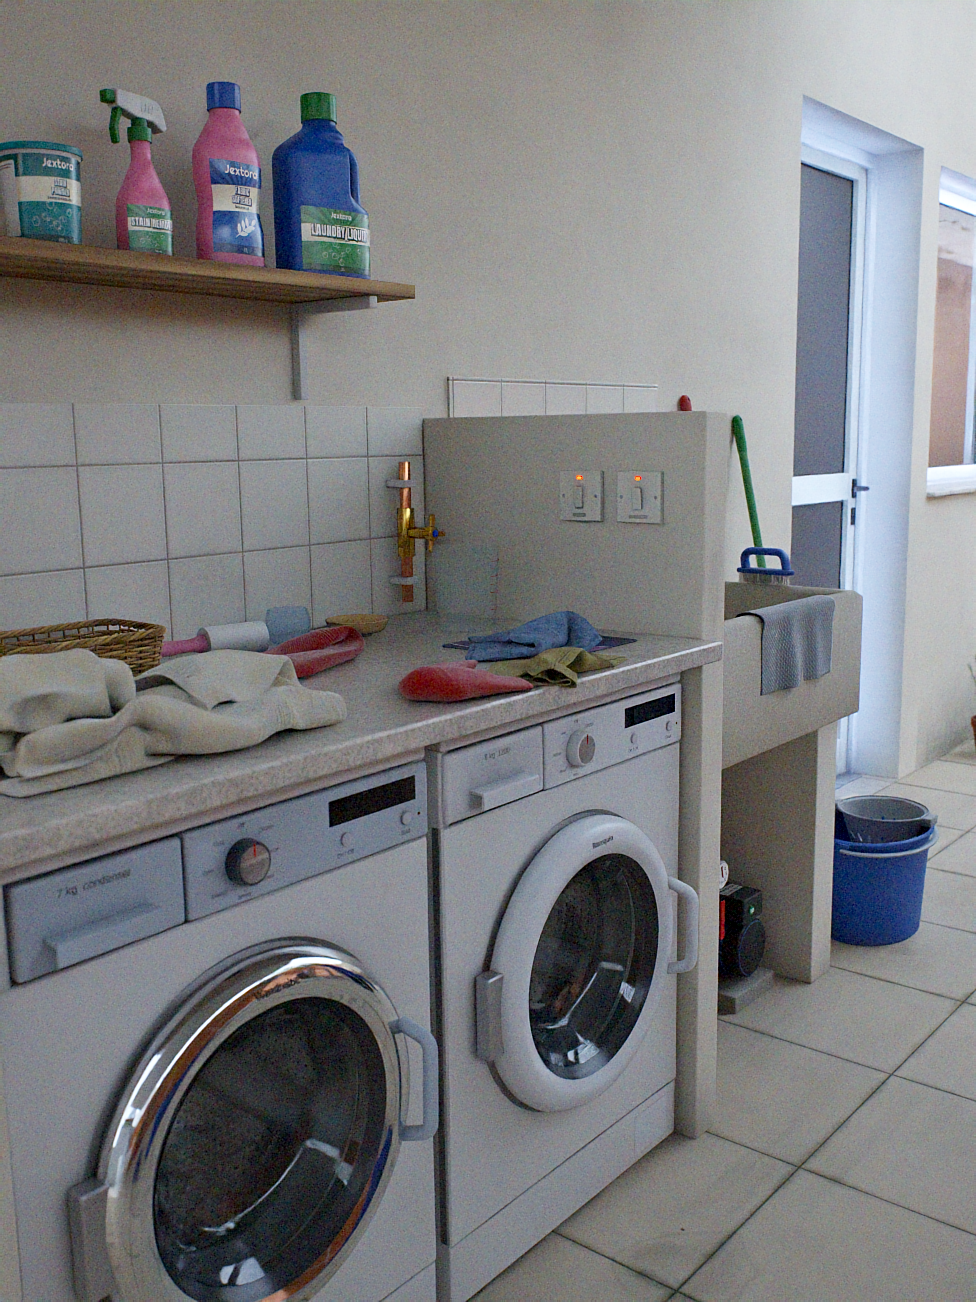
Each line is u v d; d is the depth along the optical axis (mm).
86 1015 1252
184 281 1806
